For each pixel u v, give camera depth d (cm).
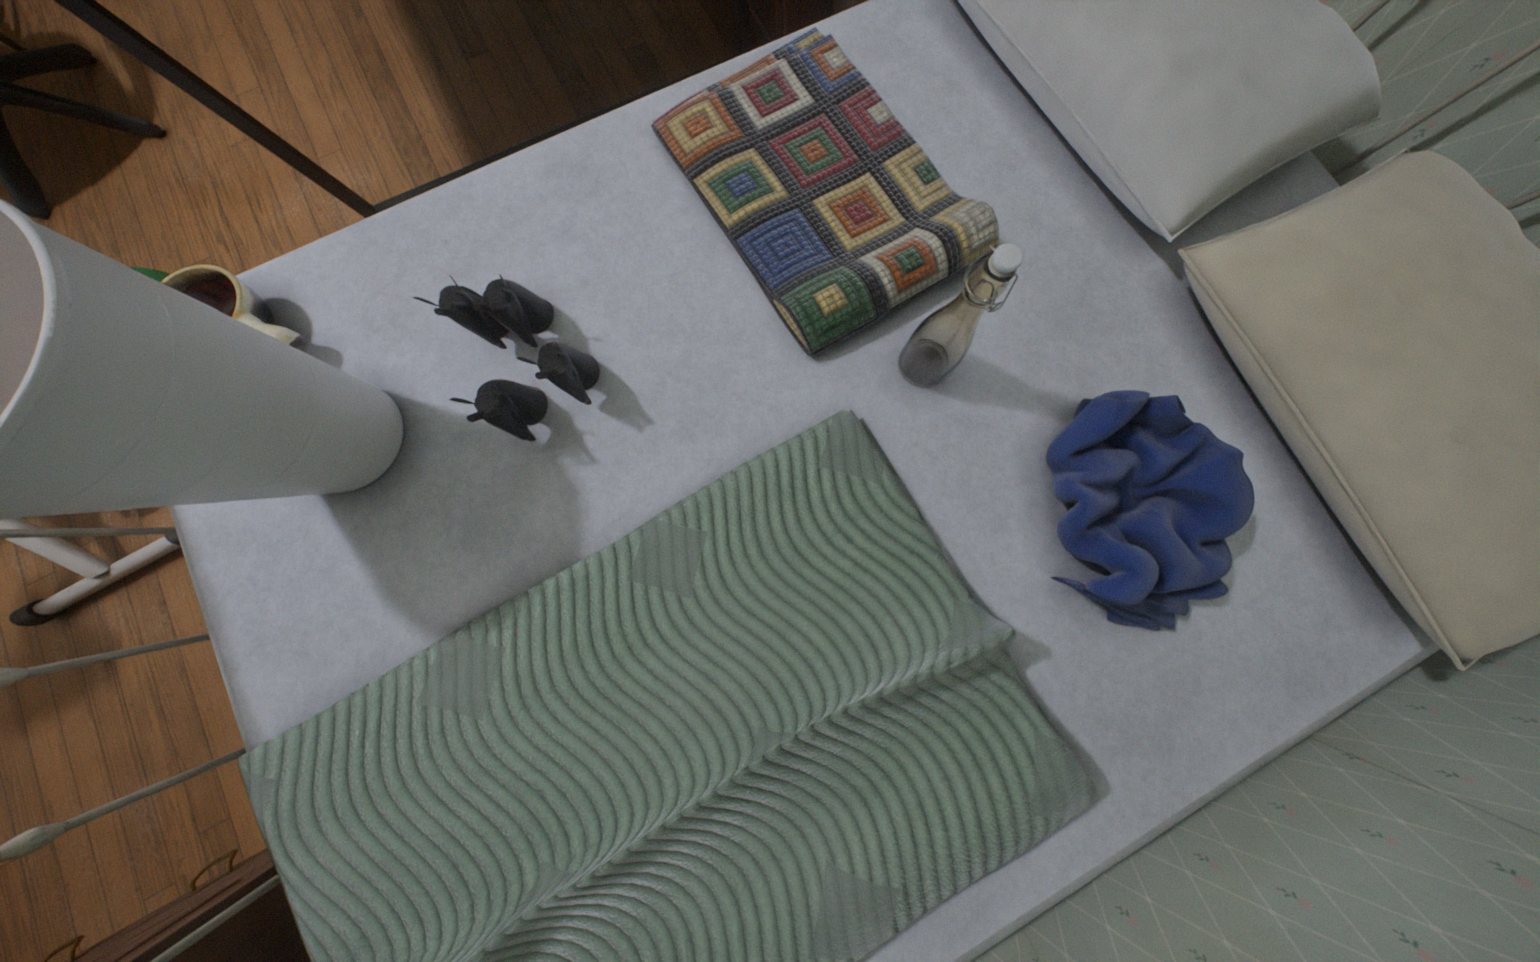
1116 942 46.2
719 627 47.3
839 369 54.3
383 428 49.1
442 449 52.2
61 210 125.1
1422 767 46.9
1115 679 49.2
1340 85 48.3
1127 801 47.1
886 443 52.9
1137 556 42.1
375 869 43.2
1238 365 52.0
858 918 40.8
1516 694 48.7
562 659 46.4
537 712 45.7
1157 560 45.4
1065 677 49.1
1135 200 52.8
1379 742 51.1
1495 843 39.2
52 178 126.7
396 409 51.9
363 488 51.4
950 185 58.8
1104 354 55.1
